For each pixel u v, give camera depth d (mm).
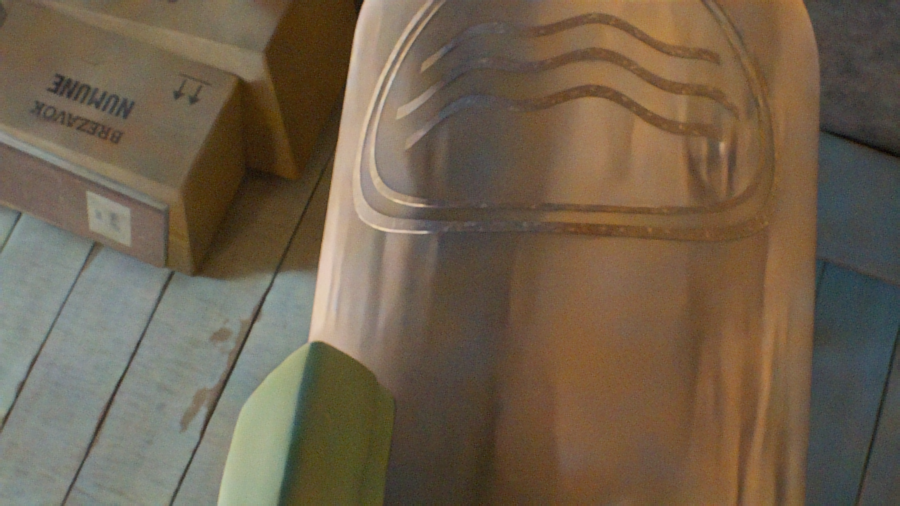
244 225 2244
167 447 2073
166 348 2148
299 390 155
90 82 2010
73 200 2064
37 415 2100
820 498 1868
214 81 2028
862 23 1899
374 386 160
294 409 152
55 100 1993
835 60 1984
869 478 1883
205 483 2046
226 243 2229
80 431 2087
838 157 2090
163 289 2195
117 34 2053
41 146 1975
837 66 1994
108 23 2035
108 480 2050
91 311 2180
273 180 2280
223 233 2238
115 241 2138
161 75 2025
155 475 2053
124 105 1998
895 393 1940
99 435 2084
